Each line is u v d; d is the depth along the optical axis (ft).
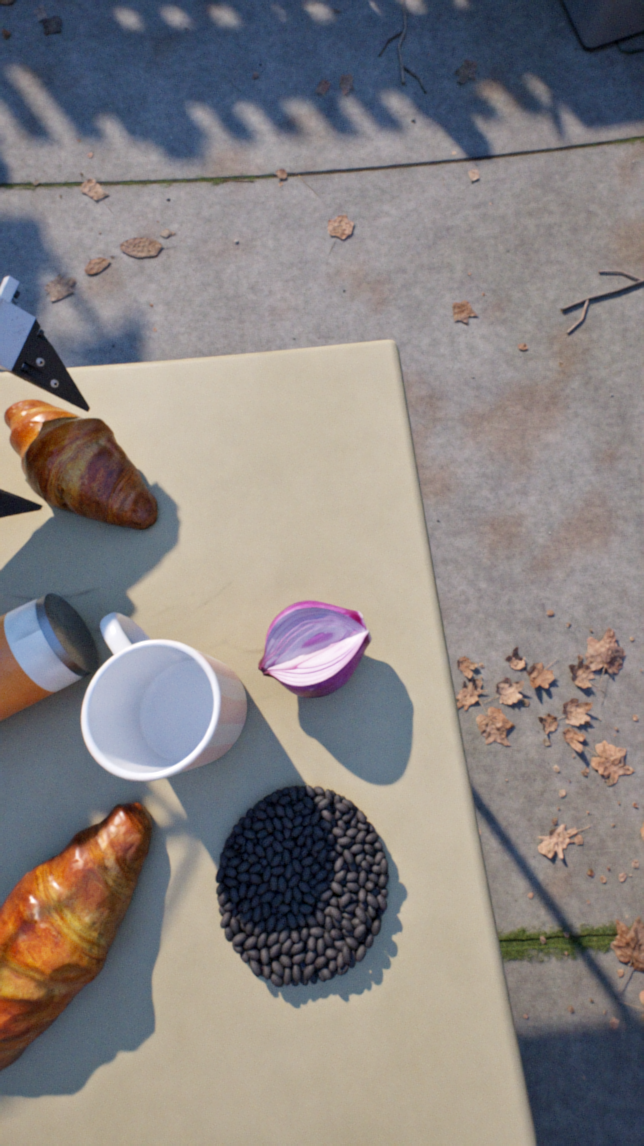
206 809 1.390
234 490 1.616
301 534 1.579
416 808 1.387
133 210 4.838
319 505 1.603
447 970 1.301
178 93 5.157
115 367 1.728
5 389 1.704
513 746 3.672
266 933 1.285
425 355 4.466
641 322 4.524
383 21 5.357
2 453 1.649
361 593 1.532
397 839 1.369
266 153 4.994
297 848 1.323
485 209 4.829
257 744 1.429
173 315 4.572
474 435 4.277
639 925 3.408
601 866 3.493
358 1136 1.231
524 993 3.327
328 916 1.292
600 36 5.116
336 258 4.713
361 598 1.529
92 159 4.970
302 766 1.414
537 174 4.914
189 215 4.827
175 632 1.506
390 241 4.754
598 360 4.439
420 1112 1.240
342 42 5.301
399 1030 1.274
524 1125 1.238
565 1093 3.218
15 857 1.368
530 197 4.854
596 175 4.901
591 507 4.114
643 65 5.184
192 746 1.404
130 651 1.166
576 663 3.813
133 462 1.641
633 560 4.005
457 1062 1.260
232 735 1.325
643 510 4.105
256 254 4.726
